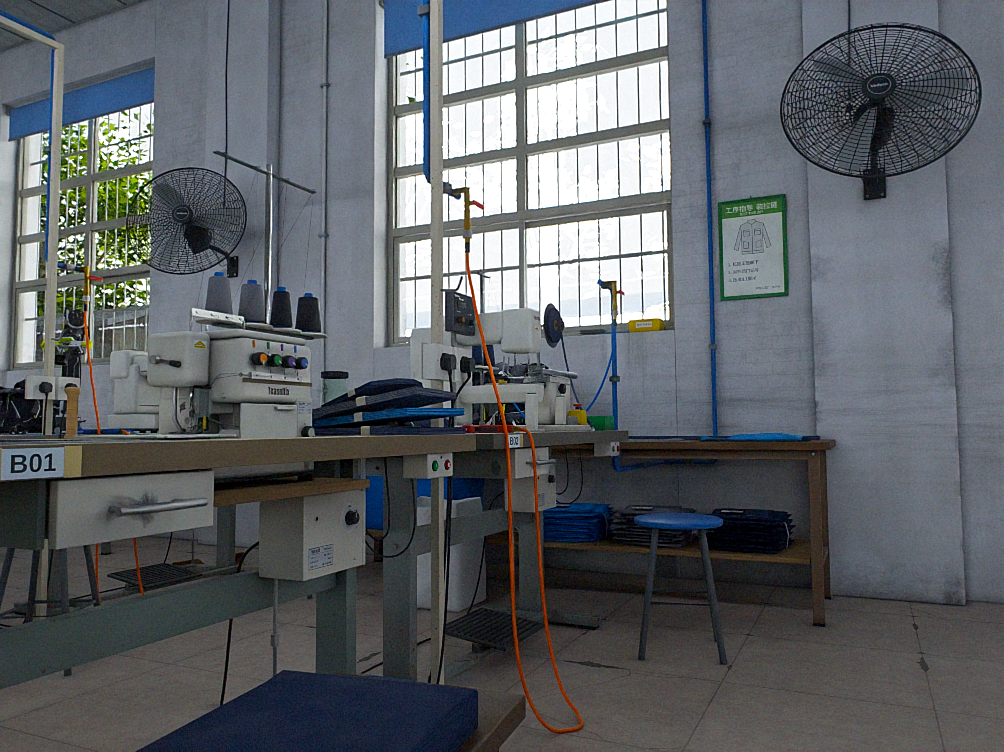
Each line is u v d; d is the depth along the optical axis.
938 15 3.469
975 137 3.378
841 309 3.464
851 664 2.430
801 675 2.327
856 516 3.389
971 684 2.235
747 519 3.158
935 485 3.265
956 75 2.973
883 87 2.954
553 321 2.814
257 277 4.994
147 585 3.317
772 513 3.292
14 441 1.084
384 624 2.165
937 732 1.889
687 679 2.298
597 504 3.747
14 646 1.127
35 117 6.389
